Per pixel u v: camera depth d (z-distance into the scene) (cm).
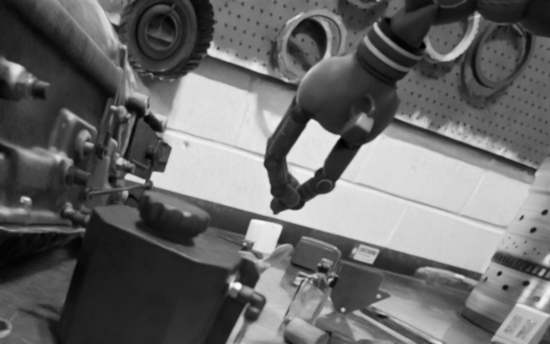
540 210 90.9
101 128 55.0
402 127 124.7
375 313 78.2
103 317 36.4
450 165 131.6
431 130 123.1
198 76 112.7
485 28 110.5
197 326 34.9
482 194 137.2
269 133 121.3
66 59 49.4
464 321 102.8
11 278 52.9
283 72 109.4
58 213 56.3
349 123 45.8
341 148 53.4
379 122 49.0
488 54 115.3
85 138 55.5
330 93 48.0
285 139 53.2
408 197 134.8
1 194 43.7
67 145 54.0
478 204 138.6
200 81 113.3
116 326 36.1
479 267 149.6
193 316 34.3
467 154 130.6
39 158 47.3
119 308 35.5
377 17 108.4
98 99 61.7
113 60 63.4
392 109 48.3
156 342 35.0
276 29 107.4
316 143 124.0
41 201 51.6
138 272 33.9
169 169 122.6
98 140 55.4
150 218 33.3
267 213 131.9
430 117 121.3
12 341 39.1
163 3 100.9
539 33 39.1
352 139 46.3
